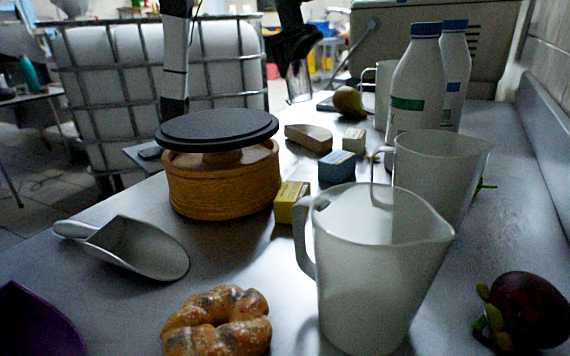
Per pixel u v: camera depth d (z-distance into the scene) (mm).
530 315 237
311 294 326
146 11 6604
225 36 1896
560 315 234
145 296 332
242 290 302
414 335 279
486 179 533
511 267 348
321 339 279
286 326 293
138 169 2077
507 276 263
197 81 1958
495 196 483
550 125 547
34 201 2436
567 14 670
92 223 460
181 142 405
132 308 318
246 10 7020
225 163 471
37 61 2741
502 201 469
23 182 2750
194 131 432
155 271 360
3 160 3241
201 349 245
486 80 1105
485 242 388
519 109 857
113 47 1765
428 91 483
